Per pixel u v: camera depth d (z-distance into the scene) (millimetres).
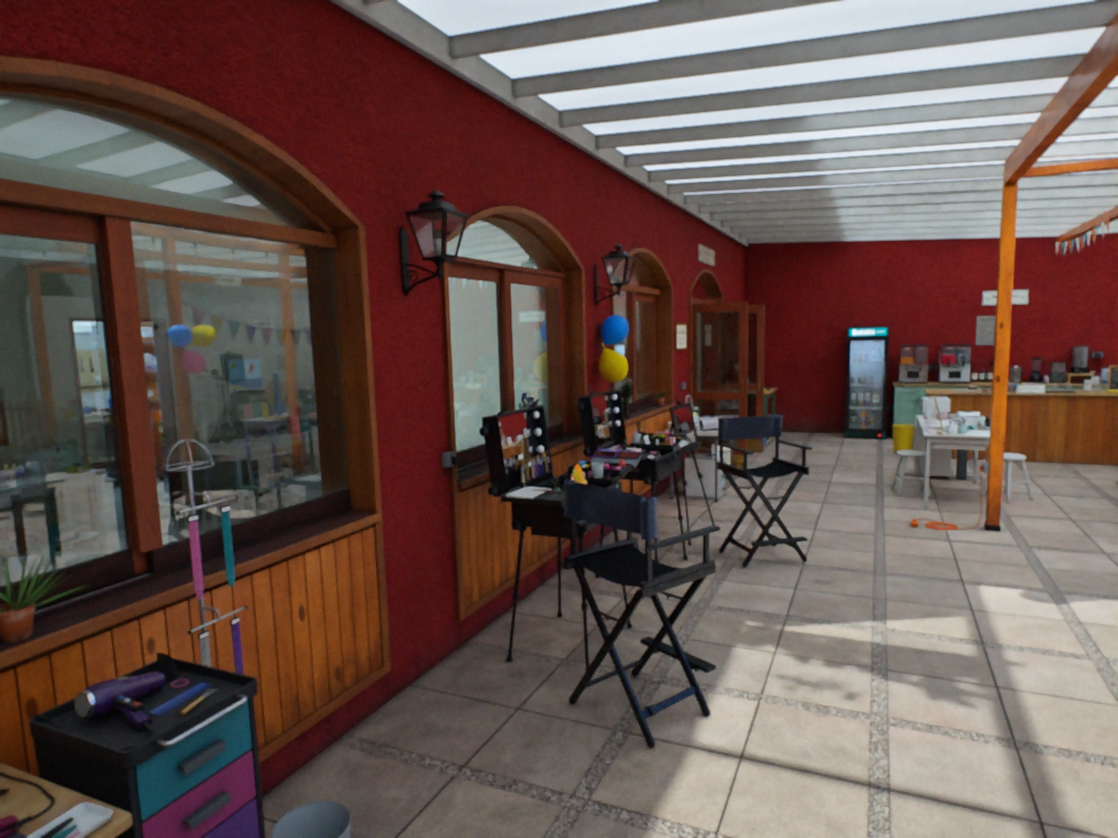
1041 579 4989
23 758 2006
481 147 4215
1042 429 9113
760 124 5208
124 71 2231
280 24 2797
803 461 5425
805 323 12162
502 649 4105
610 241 6258
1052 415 9050
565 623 4448
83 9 2112
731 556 5680
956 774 2849
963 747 3030
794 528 6434
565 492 3345
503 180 4469
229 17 2580
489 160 4304
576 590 5021
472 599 4238
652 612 4586
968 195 7769
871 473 8753
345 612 3217
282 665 2881
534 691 3612
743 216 9460
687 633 4254
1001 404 6029
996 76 3992
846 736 3135
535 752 3077
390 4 3333
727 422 5631
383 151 3393
